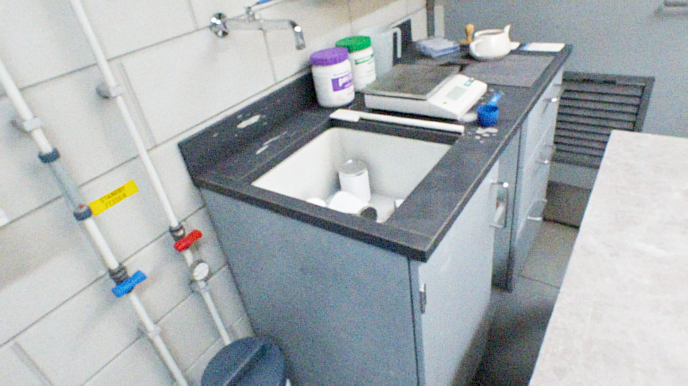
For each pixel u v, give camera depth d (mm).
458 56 1472
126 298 939
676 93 1463
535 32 1635
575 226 1966
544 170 1606
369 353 957
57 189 778
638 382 615
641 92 1533
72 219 810
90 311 877
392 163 1134
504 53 1353
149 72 875
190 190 1019
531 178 1415
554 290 1672
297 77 1247
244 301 1230
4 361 765
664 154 1093
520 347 1484
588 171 1784
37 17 699
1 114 686
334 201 1112
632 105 1577
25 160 727
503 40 1340
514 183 1312
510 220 1391
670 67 1437
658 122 1540
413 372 890
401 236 709
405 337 839
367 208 1064
